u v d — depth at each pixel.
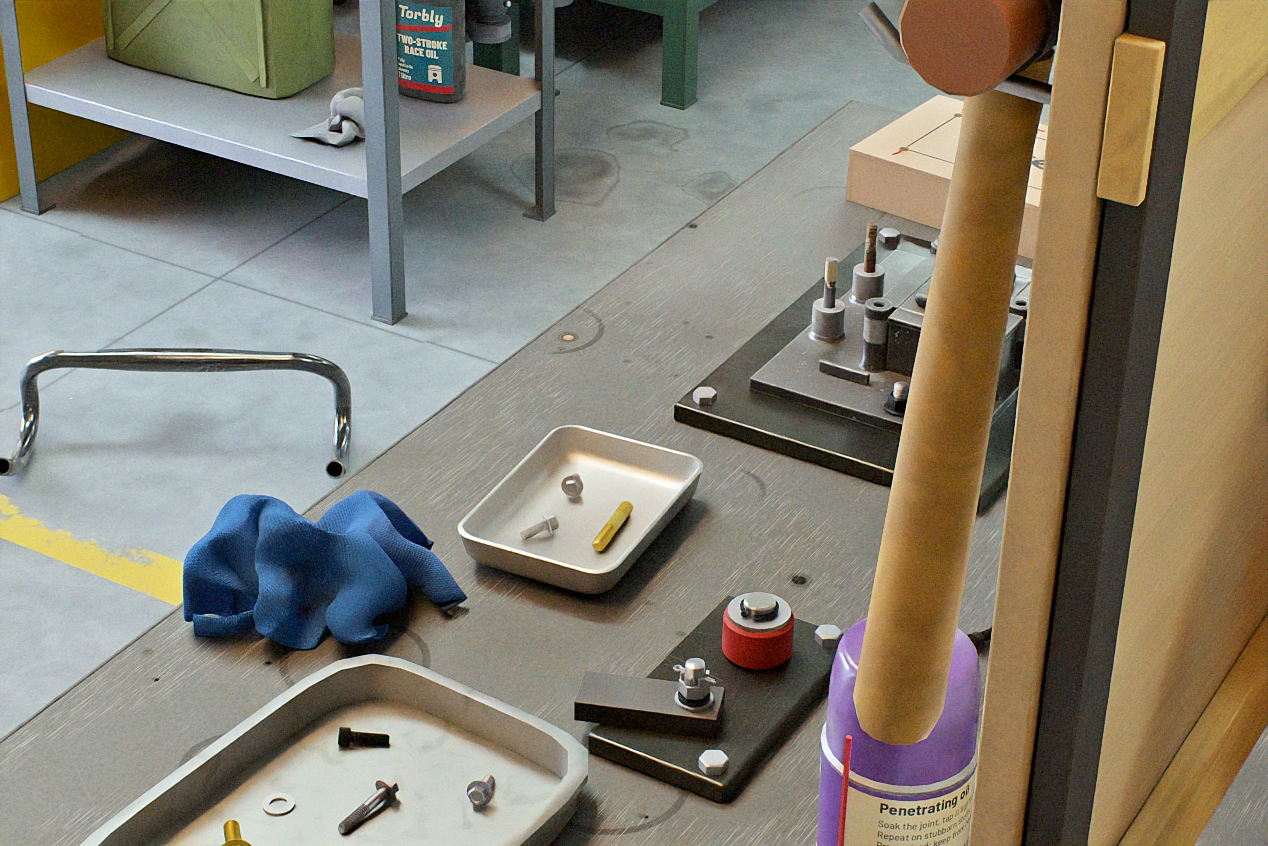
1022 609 0.721
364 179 3.443
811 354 1.583
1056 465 0.692
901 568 0.789
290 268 3.682
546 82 3.727
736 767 1.229
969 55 0.657
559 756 1.224
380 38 3.310
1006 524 0.710
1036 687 0.733
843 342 1.597
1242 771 1.253
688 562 1.409
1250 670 0.982
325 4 3.691
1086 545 0.704
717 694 1.261
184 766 1.197
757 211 1.811
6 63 3.710
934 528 0.777
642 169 4.010
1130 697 0.844
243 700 1.289
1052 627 0.723
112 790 1.224
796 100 4.267
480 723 1.254
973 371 0.747
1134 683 0.843
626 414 1.552
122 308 3.563
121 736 1.261
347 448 3.201
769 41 4.501
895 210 1.807
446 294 3.619
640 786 1.234
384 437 3.264
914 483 0.772
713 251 1.753
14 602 2.921
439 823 1.200
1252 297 0.839
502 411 1.553
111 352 3.157
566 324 1.654
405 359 3.448
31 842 1.189
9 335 3.487
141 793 1.222
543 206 3.824
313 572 1.339
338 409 3.228
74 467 3.185
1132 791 0.888
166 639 1.335
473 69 3.793
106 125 4.027
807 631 1.331
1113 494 0.698
